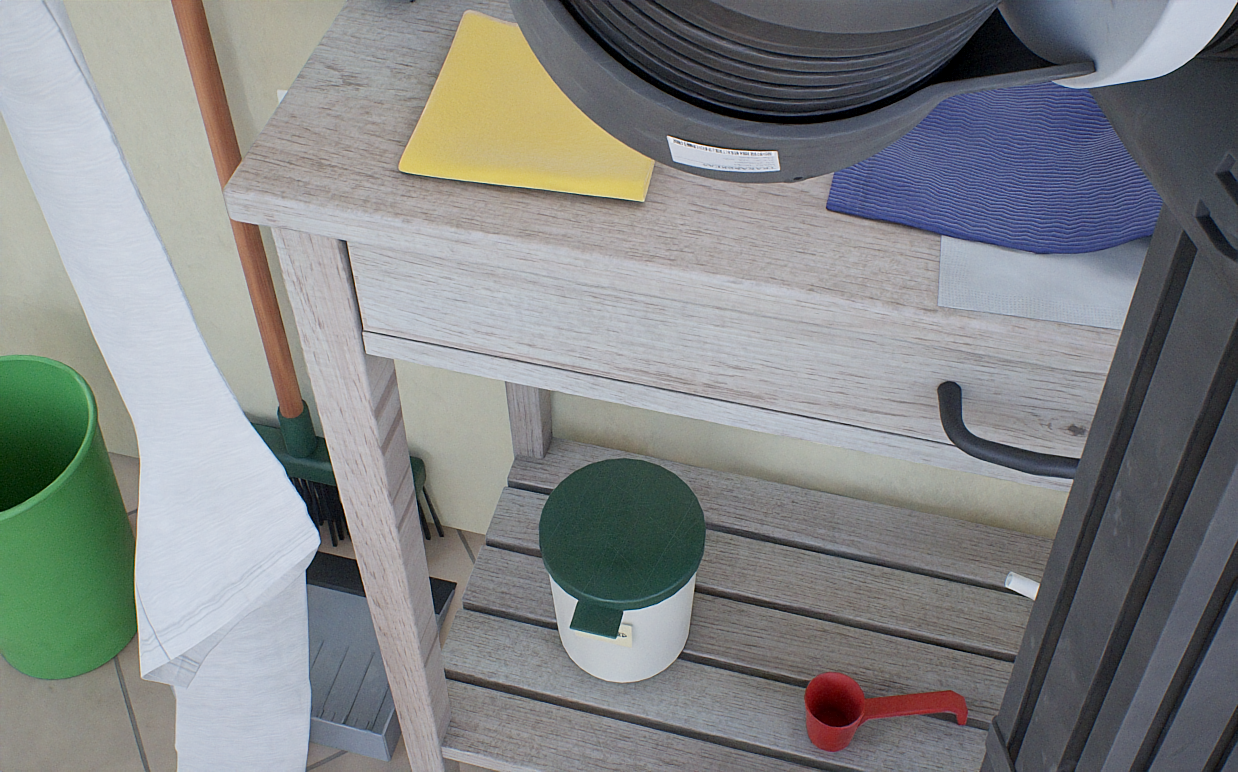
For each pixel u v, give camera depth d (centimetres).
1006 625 126.0
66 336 157.1
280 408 147.9
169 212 138.5
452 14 87.2
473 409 146.6
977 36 28.0
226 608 99.6
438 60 84.0
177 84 126.5
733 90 23.6
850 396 76.9
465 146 77.4
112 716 146.9
